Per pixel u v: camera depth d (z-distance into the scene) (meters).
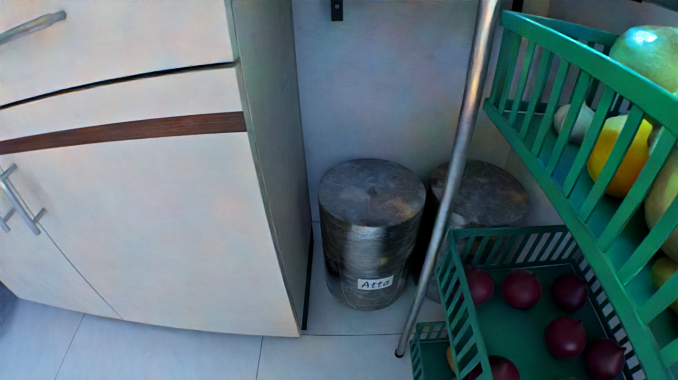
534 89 0.194
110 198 0.387
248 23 0.304
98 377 0.612
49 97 0.280
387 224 0.591
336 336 0.749
